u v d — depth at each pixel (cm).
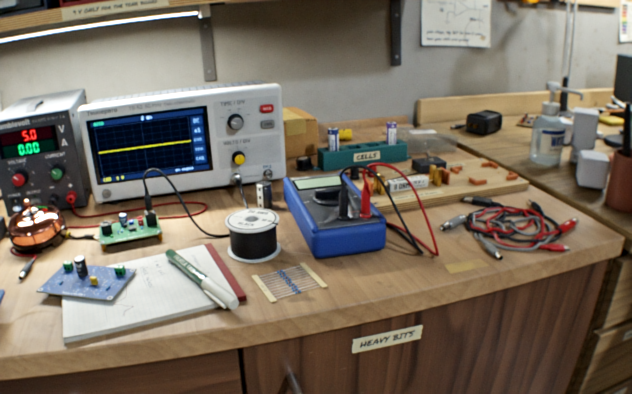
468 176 69.8
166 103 68.1
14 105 76.7
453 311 50.6
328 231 52.1
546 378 60.2
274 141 72.9
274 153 73.6
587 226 54.4
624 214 56.3
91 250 59.6
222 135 71.2
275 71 97.4
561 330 56.7
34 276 54.2
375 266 51.1
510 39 104.2
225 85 75.4
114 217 68.8
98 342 42.3
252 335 44.3
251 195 72.6
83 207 73.3
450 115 105.6
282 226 62.0
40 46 86.6
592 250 50.1
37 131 66.3
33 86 89.1
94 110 66.7
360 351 49.8
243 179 74.4
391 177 72.0
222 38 92.9
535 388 60.5
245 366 47.7
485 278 47.6
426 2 97.1
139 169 70.9
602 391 67.2
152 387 46.5
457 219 57.3
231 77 96.2
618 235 51.3
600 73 112.8
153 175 71.6
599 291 59.6
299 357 48.5
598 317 60.2
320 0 93.5
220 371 47.3
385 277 48.9
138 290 49.2
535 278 49.4
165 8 67.3
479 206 62.8
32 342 42.5
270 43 95.1
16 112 69.5
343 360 49.9
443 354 52.9
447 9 98.5
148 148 69.9
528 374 58.6
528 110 109.2
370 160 80.7
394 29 98.0
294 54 96.8
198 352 43.9
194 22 90.7
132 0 61.8
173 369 46.1
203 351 44.0
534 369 58.6
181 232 62.6
